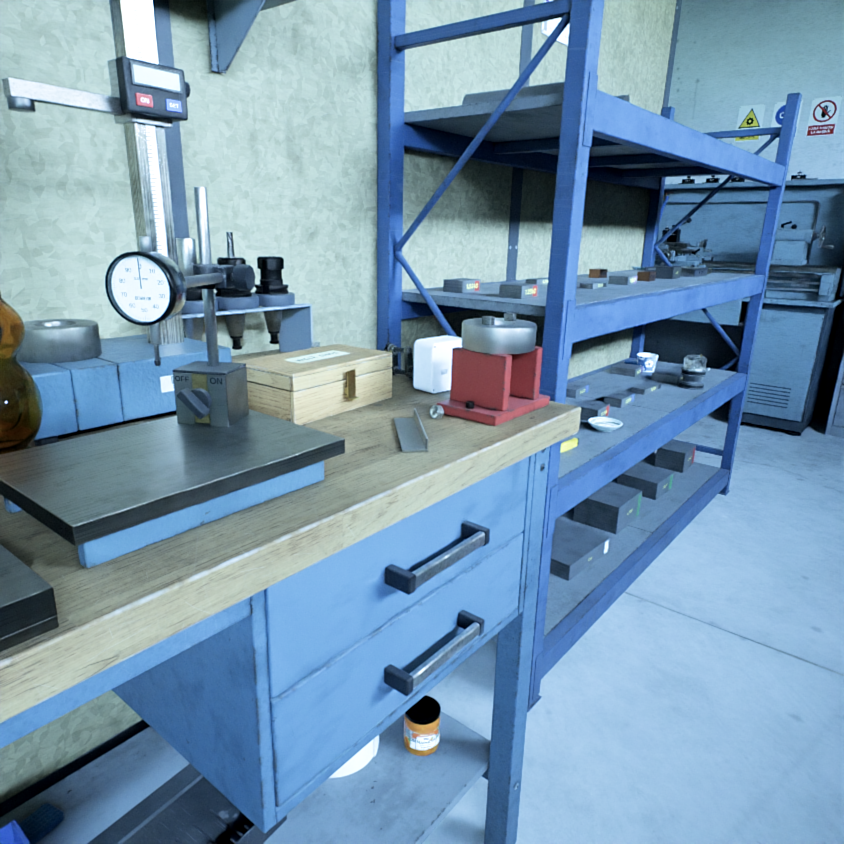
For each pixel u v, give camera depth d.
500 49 1.733
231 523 0.546
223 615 0.529
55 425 0.716
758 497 2.791
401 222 1.501
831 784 1.343
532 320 2.175
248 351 1.290
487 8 1.656
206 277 0.599
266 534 0.528
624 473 2.505
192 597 0.465
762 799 1.301
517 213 1.961
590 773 1.348
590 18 1.097
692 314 3.823
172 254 0.861
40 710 0.425
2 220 0.918
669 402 2.162
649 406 2.106
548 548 1.420
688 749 1.418
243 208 1.215
